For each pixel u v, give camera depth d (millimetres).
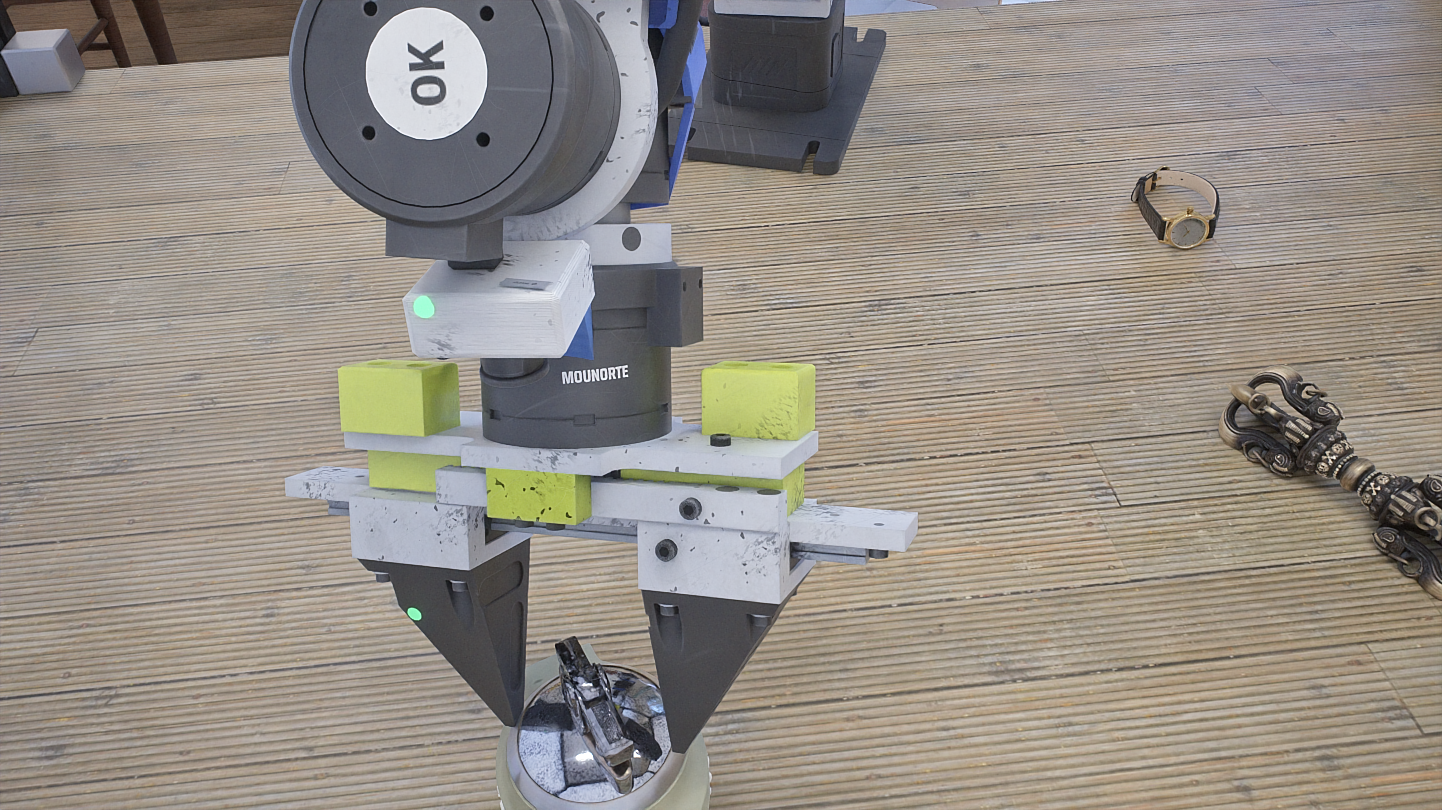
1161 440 561
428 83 234
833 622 484
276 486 554
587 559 514
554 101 231
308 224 731
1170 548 509
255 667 475
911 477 547
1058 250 685
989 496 536
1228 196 724
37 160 803
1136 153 767
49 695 468
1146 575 498
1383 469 542
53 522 541
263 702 462
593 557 515
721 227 714
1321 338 616
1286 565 500
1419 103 807
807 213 723
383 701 461
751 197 739
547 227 286
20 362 633
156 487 556
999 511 529
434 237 241
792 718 450
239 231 727
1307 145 768
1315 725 441
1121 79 848
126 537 532
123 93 878
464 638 365
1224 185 734
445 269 269
